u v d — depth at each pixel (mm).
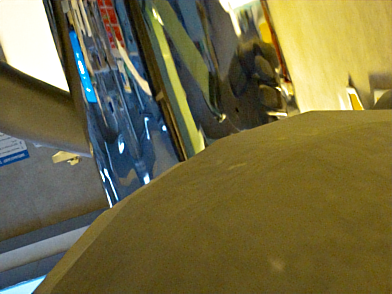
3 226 7242
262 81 229
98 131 262
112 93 248
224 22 227
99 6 240
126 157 254
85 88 259
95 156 274
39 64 719
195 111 234
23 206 7230
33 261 6701
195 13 228
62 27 259
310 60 230
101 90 252
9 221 7239
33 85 297
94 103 257
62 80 723
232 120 232
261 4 226
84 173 7228
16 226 7250
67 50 262
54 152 7184
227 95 231
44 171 7201
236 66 229
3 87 294
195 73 231
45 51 718
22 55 717
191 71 231
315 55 230
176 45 231
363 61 236
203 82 231
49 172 7205
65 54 265
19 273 6450
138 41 236
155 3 230
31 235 7075
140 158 249
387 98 103
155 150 244
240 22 227
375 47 239
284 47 228
